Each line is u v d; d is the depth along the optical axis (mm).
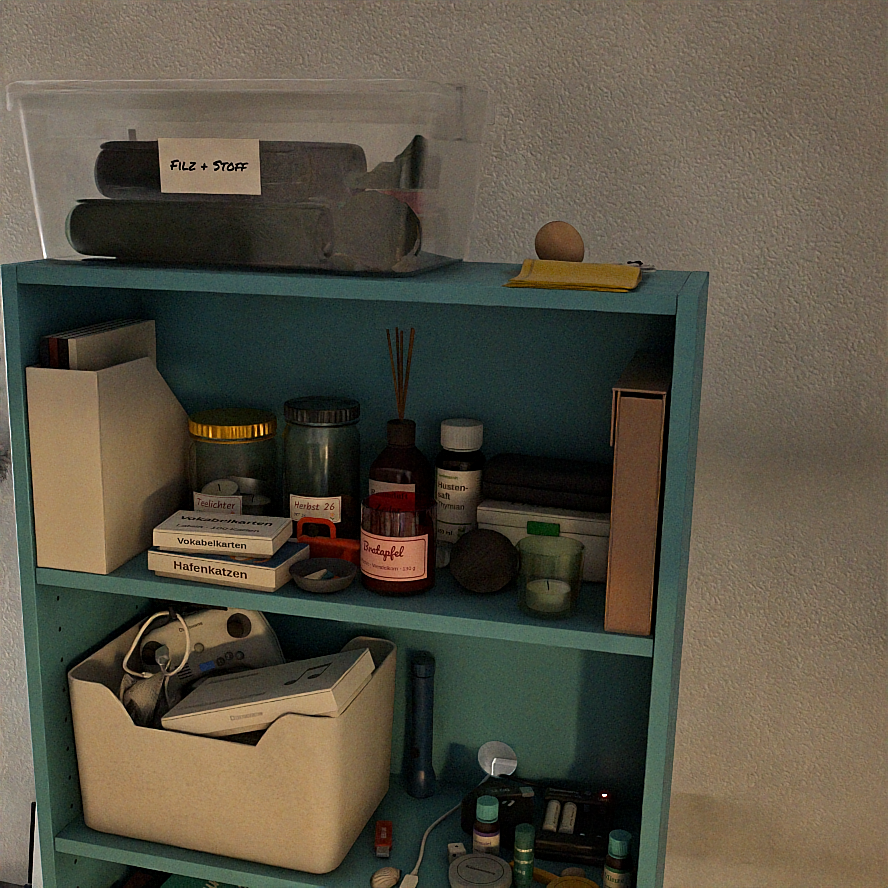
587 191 1369
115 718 1115
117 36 1471
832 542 1386
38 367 1061
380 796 1220
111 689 1211
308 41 1412
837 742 1437
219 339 1234
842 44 1267
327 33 1405
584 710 1223
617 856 1064
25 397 1053
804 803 1465
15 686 1729
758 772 1471
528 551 1091
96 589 1076
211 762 1096
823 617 1408
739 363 1369
